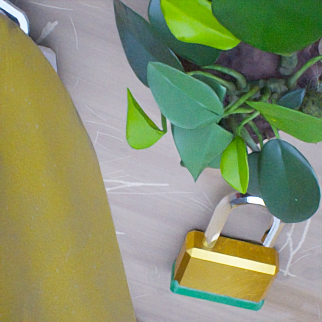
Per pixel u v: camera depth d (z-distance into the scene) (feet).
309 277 1.310
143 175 1.175
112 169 1.172
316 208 0.796
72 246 0.327
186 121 0.719
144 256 1.310
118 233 1.275
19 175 0.300
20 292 0.289
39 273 0.308
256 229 1.237
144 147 0.748
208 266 1.225
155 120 1.095
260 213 1.210
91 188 0.350
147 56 0.818
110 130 1.116
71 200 0.330
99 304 0.345
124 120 1.101
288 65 0.780
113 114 1.095
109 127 1.113
